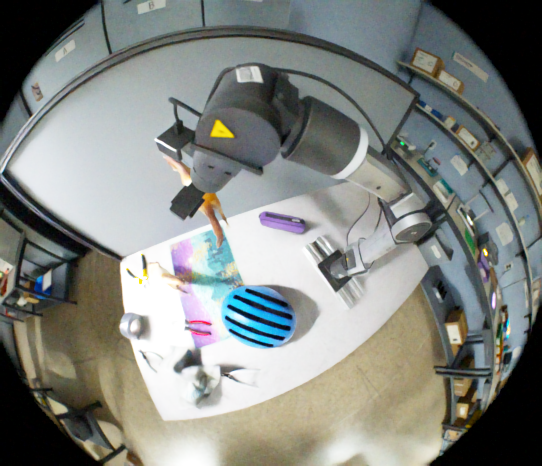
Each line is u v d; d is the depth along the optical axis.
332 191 0.786
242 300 0.506
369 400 0.724
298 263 0.586
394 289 0.539
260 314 0.371
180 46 0.124
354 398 0.760
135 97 0.164
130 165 0.273
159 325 0.433
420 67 0.449
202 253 0.578
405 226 0.150
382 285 0.549
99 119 0.149
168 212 0.471
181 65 0.157
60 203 0.196
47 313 0.662
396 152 0.932
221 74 0.079
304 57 0.209
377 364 0.908
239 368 0.394
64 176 0.167
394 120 0.470
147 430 0.434
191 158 0.163
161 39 0.093
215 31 0.116
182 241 0.595
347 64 0.231
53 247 0.779
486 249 0.448
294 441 0.560
